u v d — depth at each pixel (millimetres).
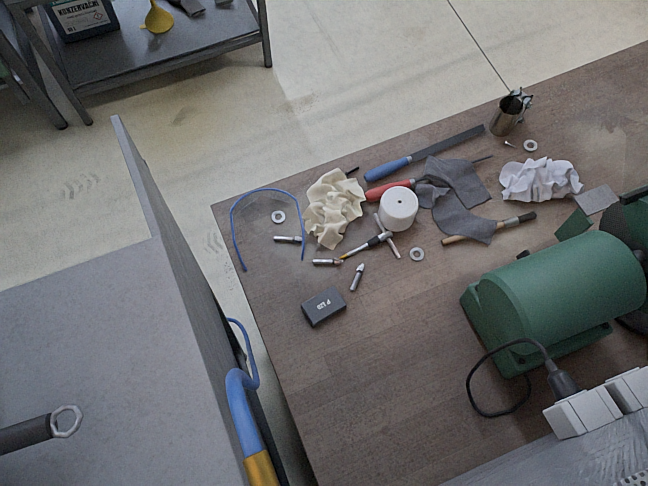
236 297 2107
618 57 1408
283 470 1688
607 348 1116
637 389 758
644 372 767
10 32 2378
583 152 1300
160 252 666
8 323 632
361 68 2551
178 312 636
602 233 970
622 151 1300
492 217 1234
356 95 2490
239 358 1824
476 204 1244
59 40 2349
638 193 931
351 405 1071
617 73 1389
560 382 780
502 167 1286
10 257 2178
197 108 2464
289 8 2697
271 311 1148
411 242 1210
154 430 585
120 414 592
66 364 613
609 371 1098
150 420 589
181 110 2460
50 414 543
